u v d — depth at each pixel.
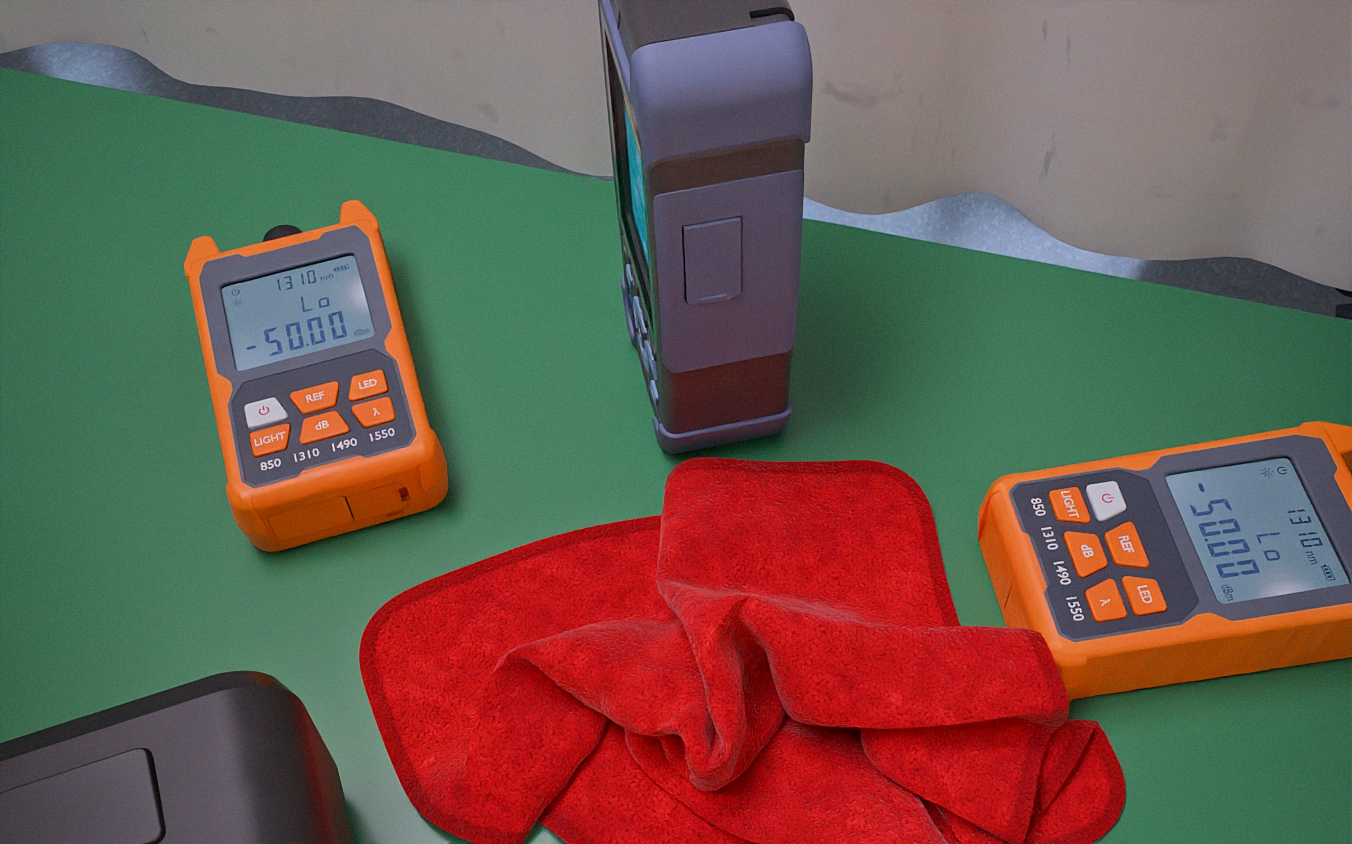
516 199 0.555
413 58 0.560
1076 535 0.427
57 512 0.479
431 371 0.509
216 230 0.550
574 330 0.517
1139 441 0.484
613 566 0.459
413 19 0.543
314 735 0.378
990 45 0.493
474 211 0.552
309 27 0.563
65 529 0.475
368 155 0.571
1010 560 0.428
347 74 0.581
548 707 0.421
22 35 0.608
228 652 0.448
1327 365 0.500
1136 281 0.523
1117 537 0.426
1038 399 0.495
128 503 0.481
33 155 0.576
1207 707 0.429
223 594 0.460
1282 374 0.498
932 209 1.535
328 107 1.650
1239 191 0.502
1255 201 0.506
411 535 0.471
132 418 0.500
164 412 0.502
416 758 0.424
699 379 0.441
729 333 0.424
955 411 0.493
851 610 0.445
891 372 0.503
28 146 0.579
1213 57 0.457
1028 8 0.479
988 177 0.543
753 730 0.413
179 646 0.450
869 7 0.472
